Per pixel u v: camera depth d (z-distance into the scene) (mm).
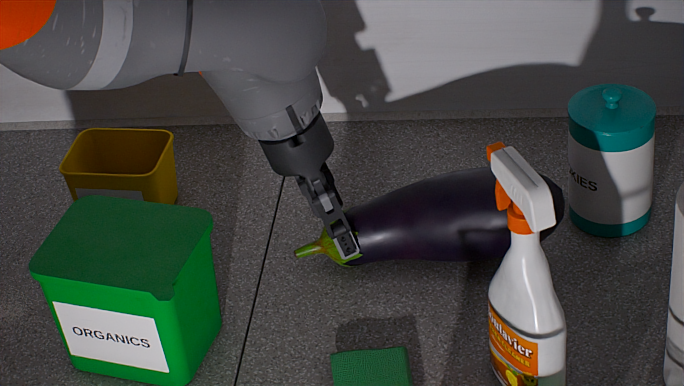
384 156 1725
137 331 1372
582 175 1513
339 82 1779
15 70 1185
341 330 1468
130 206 1439
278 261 1575
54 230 1418
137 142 1680
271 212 1654
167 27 1239
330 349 1445
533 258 1259
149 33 1232
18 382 1448
